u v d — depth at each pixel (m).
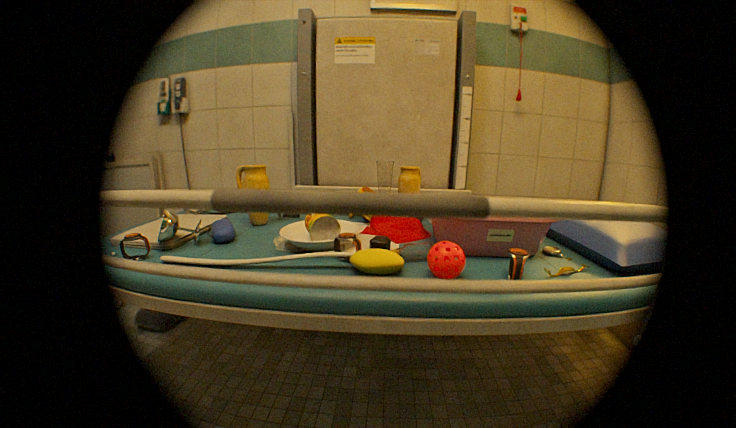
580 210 0.318
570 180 1.200
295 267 0.523
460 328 0.425
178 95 1.106
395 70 1.003
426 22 0.954
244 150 1.205
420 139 1.066
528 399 0.763
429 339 1.083
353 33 0.972
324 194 0.325
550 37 1.043
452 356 0.982
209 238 0.677
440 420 0.709
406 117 1.046
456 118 1.058
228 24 1.062
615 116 1.071
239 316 0.431
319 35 0.975
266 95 1.142
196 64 1.107
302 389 0.808
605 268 0.531
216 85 1.132
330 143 1.078
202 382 0.777
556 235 0.714
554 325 0.421
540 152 1.173
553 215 0.322
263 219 0.814
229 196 0.325
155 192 0.333
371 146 1.077
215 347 0.958
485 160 1.190
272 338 1.049
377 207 0.321
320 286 0.357
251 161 1.217
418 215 0.327
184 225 0.715
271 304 0.425
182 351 0.905
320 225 0.603
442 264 0.459
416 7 1.021
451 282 0.356
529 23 1.033
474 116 1.145
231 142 1.197
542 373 0.868
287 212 0.331
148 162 1.174
